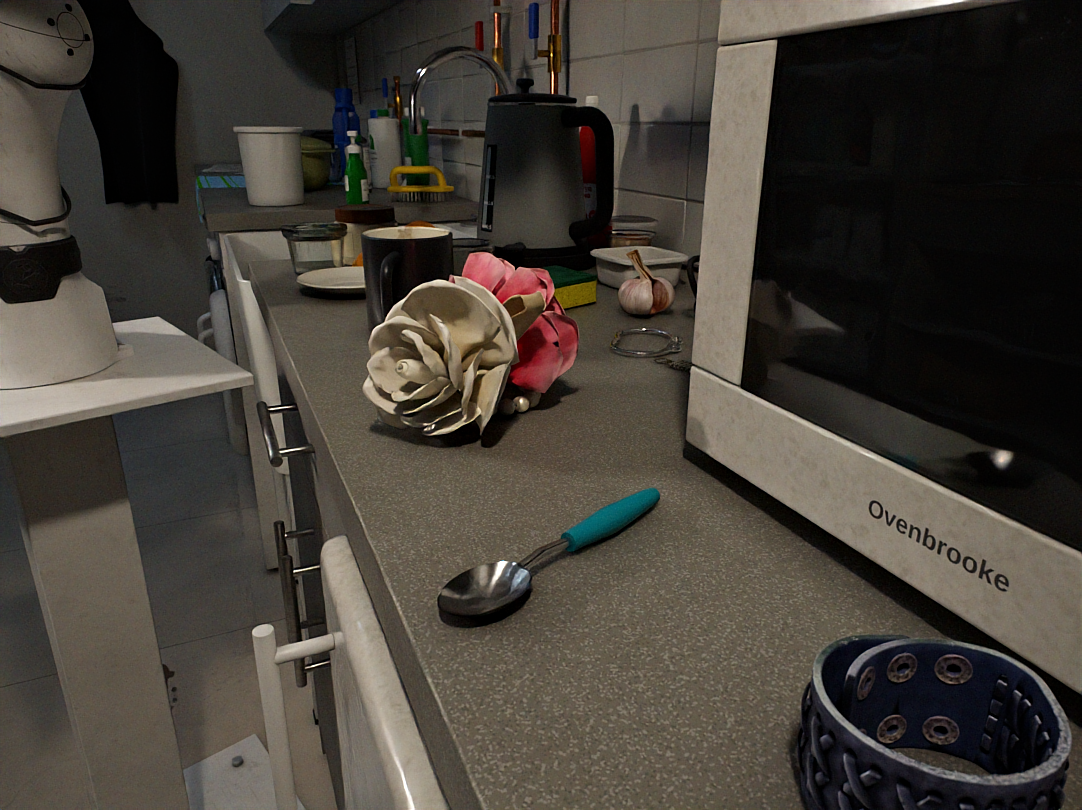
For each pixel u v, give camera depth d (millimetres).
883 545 318
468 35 1818
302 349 672
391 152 2188
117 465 876
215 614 1783
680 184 1105
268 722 453
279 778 467
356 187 1731
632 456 461
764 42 343
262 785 1315
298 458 982
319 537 850
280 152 1720
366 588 423
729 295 388
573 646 294
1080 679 250
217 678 1581
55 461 834
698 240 1083
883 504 314
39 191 762
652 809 226
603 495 412
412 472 439
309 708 1500
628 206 1247
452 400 485
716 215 389
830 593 328
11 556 2021
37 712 1497
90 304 833
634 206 1230
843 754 205
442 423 482
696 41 1032
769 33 339
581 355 658
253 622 1755
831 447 337
